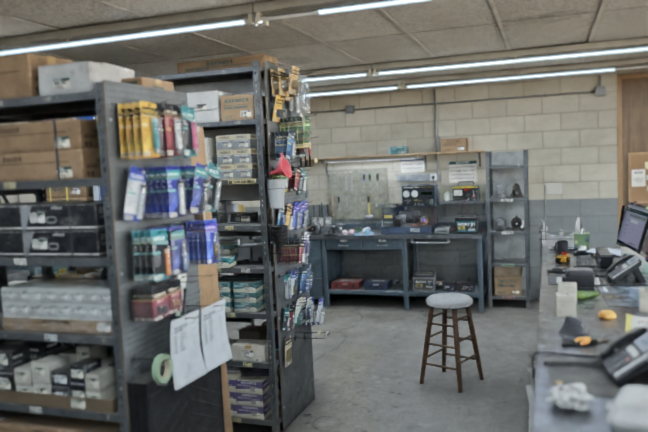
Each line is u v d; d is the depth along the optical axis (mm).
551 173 7626
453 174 7997
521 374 5201
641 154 7276
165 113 2602
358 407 4661
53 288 2701
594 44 5076
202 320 2838
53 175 2621
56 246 2651
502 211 7838
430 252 8193
